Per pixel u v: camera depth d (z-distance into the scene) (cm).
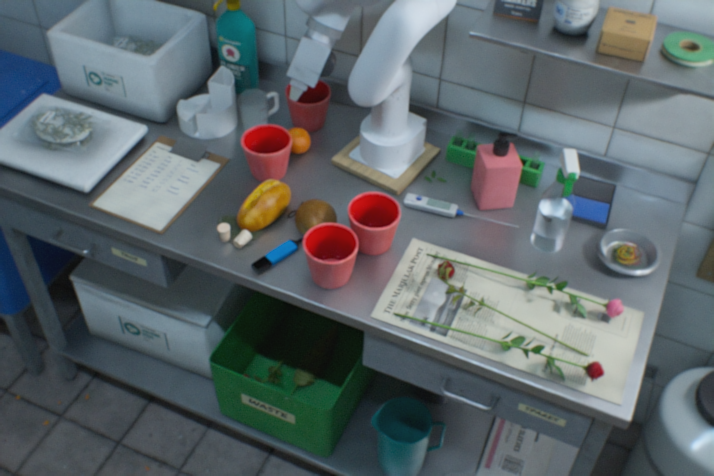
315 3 165.3
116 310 225.9
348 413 217.5
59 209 179.3
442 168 190.8
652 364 224.2
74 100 205.6
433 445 218.8
